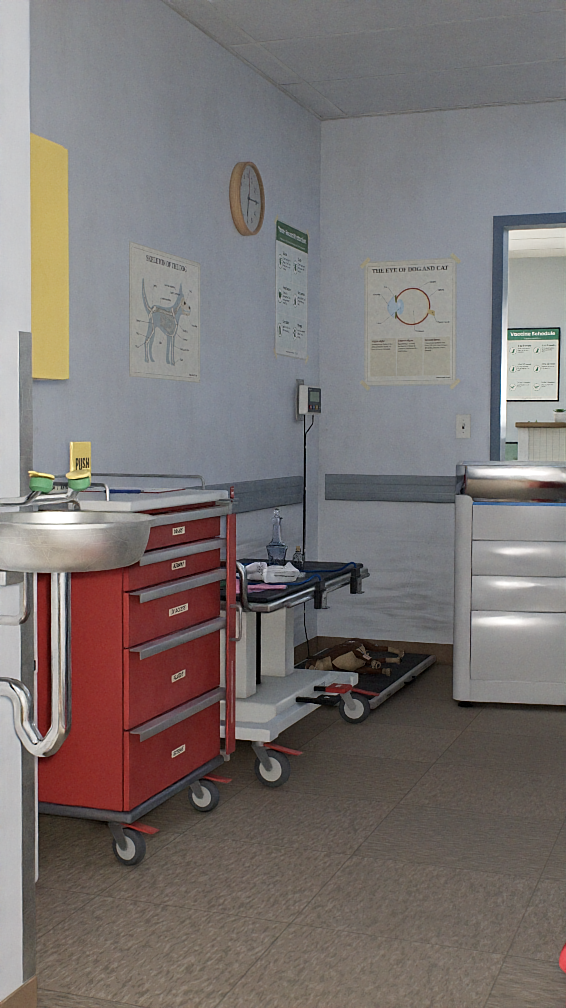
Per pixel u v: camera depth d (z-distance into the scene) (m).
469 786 4.047
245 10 4.589
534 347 11.143
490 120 5.932
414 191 6.072
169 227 4.589
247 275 5.331
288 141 5.775
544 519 5.095
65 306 2.516
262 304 5.508
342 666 5.530
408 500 6.140
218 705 3.787
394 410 6.161
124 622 3.211
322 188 6.228
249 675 4.302
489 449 6.013
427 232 6.061
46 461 3.805
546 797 3.931
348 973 2.653
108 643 3.227
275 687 4.460
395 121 6.087
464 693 5.187
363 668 5.595
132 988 2.577
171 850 3.420
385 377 6.166
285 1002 2.518
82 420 4.010
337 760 4.356
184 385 4.747
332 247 6.226
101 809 3.257
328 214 6.224
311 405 5.927
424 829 3.610
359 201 6.167
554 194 5.850
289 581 4.315
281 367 5.758
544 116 5.847
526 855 3.394
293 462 5.947
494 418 5.985
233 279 5.184
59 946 2.784
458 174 5.996
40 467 3.773
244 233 5.233
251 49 5.059
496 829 3.614
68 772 3.287
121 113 4.212
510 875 3.241
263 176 5.482
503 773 4.202
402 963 2.704
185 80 4.690
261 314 5.500
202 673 3.666
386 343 6.156
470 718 5.000
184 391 4.749
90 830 3.586
